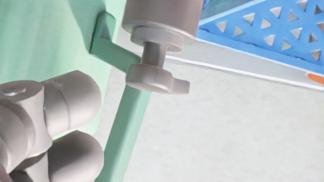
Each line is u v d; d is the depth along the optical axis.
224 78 0.872
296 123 0.865
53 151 0.230
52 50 0.492
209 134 0.864
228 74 0.873
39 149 0.214
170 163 0.860
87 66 0.510
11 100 0.208
